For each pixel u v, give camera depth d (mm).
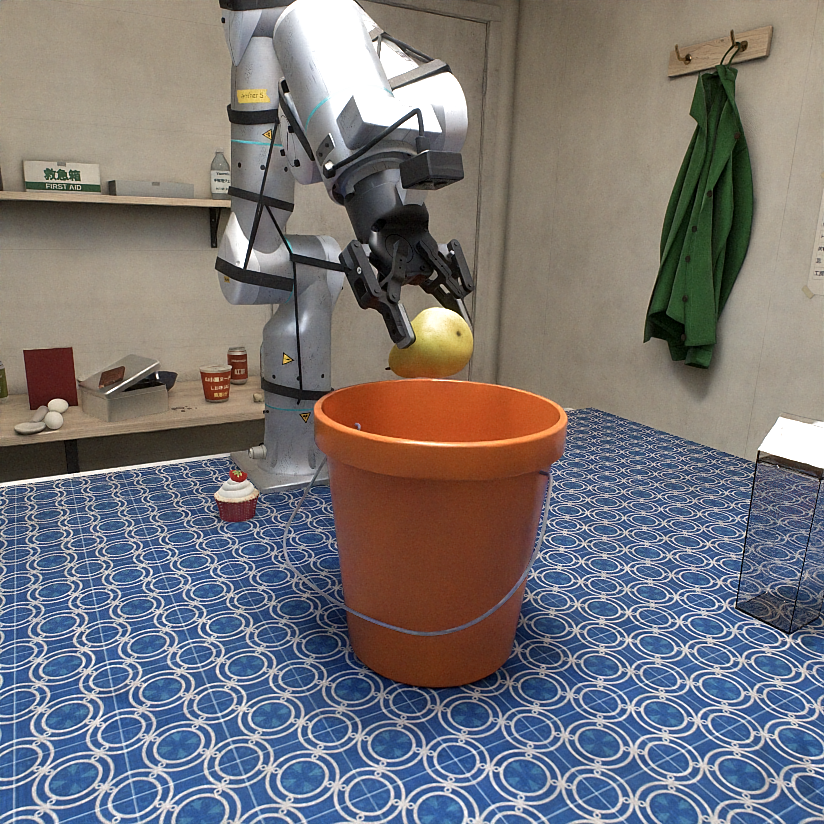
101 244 2145
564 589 903
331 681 709
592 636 800
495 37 2584
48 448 2216
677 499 1217
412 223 671
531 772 598
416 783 583
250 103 1053
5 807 548
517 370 2850
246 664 733
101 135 2073
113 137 2089
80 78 2013
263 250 1132
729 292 1931
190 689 691
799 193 1733
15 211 2018
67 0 1953
